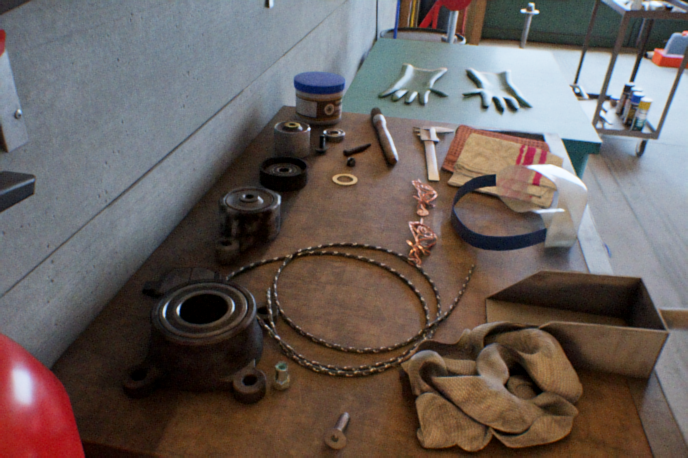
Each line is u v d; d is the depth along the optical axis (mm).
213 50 795
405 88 1397
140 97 616
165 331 491
